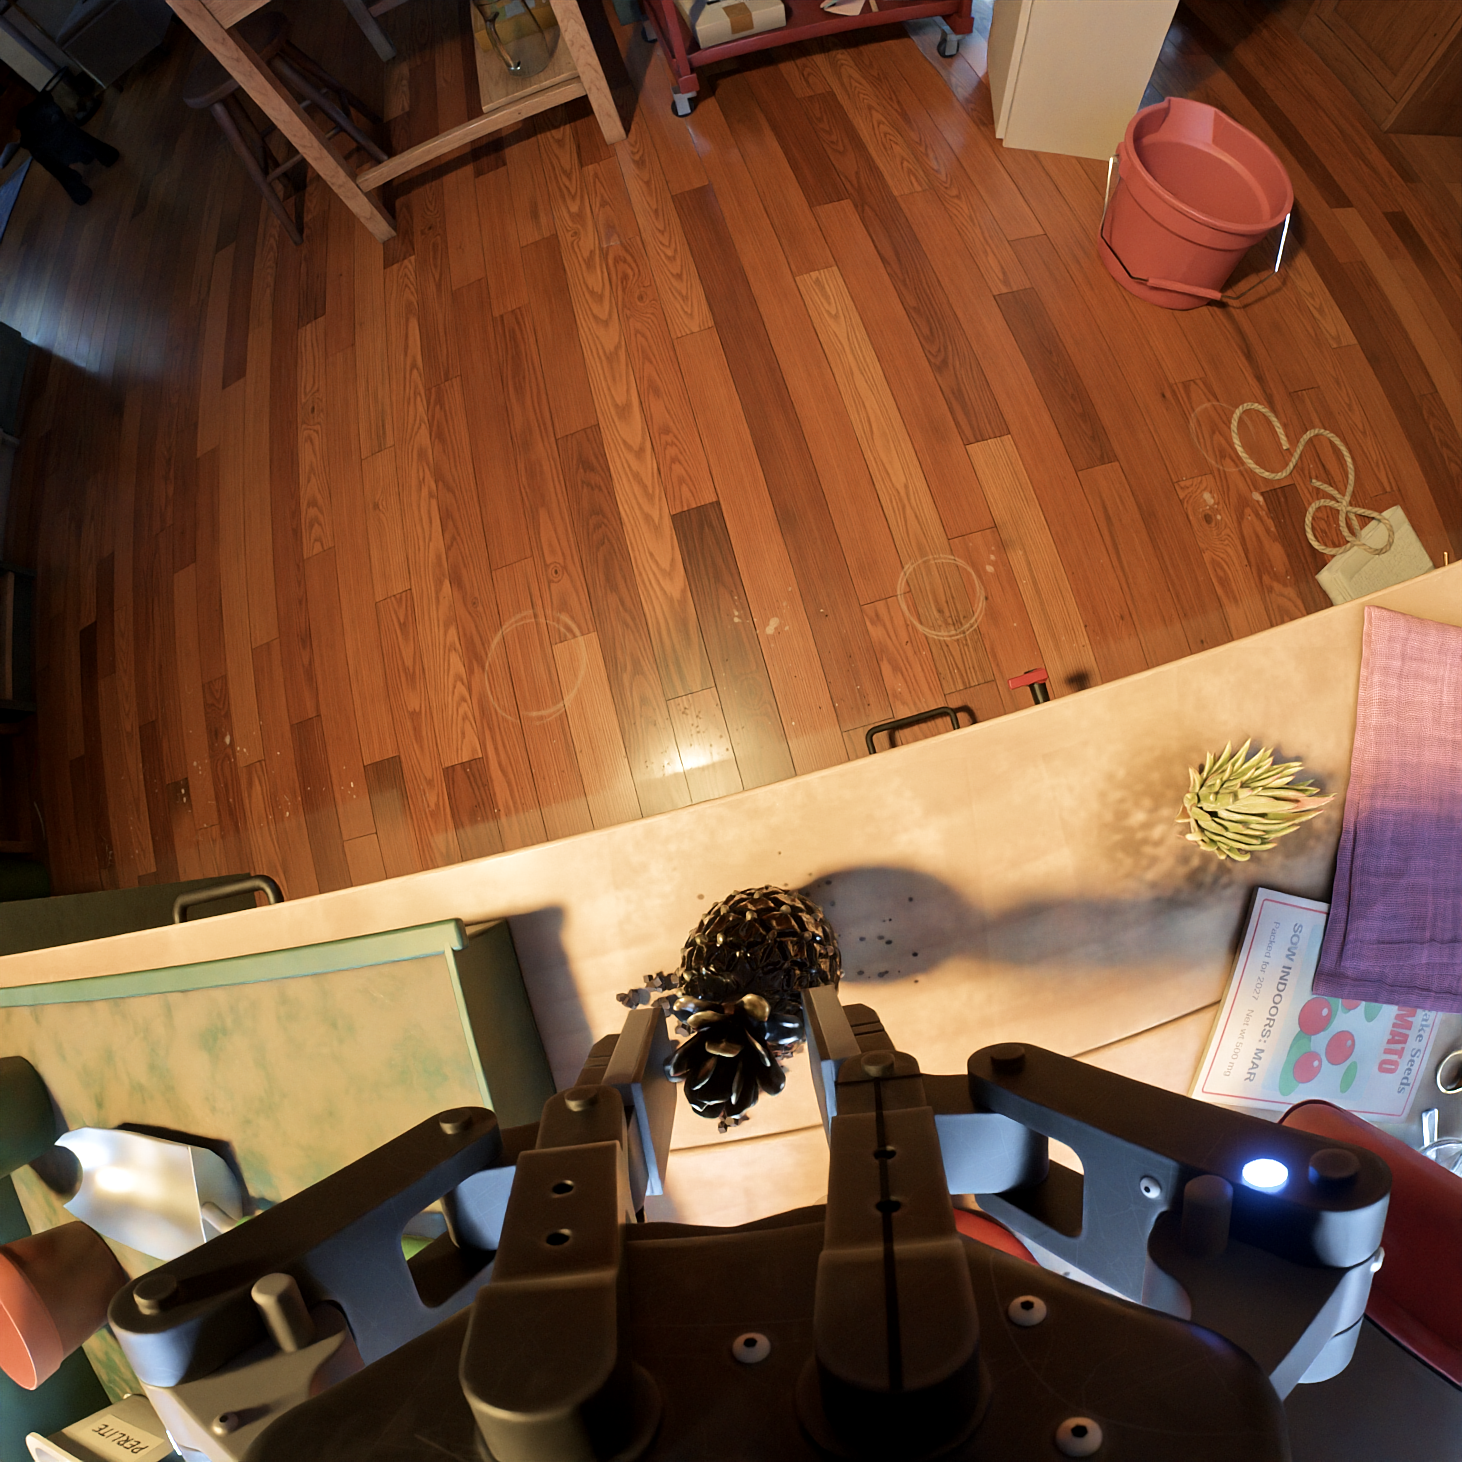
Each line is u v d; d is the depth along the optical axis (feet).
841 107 3.884
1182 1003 0.685
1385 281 3.193
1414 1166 0.196
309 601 3.936
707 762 3.452
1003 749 0.756
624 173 4.036
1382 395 3.130
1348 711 0.693
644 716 3.527
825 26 3.483
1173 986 0.690
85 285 5.073
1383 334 3.164
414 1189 0.228
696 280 3.825
